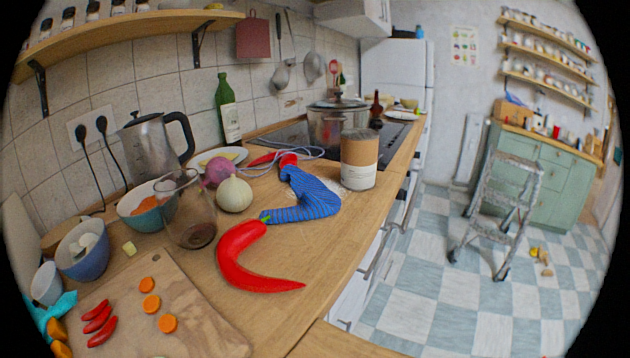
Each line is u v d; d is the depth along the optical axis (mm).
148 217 255
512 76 1091
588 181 518
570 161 680
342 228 309
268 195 408
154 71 433
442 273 1057
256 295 207
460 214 1551
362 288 531
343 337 156
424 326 768
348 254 260
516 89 1127
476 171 1700
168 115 404
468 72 1399
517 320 523
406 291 1004
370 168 381
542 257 763
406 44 1230
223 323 155
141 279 185
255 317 180
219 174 405
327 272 236
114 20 198
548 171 885
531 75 900
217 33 563
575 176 653
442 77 1586
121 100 373
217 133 687
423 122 944
